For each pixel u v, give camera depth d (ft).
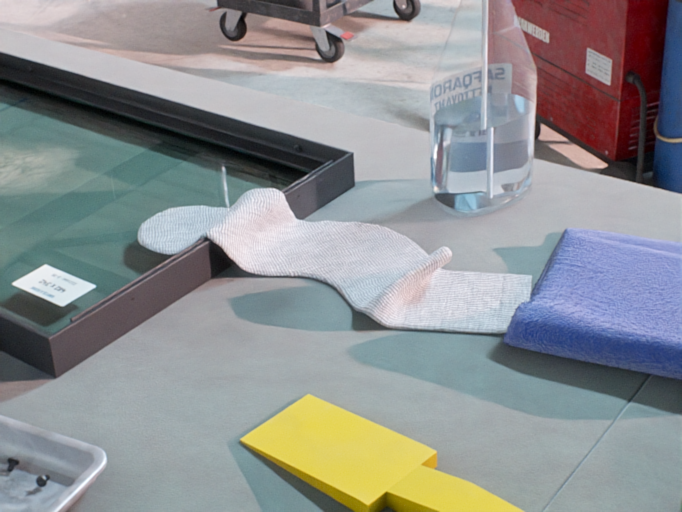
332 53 12.061
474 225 3.449
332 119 4.126
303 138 3.731
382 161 3.830
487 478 2.520
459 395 2.768
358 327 3.025
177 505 2.488
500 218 3.478
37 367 2.923
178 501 2.498
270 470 2.570
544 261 3.263
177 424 2.719
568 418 2.680
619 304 2.999
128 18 13.556
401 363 2.885
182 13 13.627
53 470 2.584
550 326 2.845
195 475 2.566
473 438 2.634
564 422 2.668
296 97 11.415
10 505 2.495
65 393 2.837
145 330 3.053
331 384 2.825
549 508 2.435
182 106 3.986
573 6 9.007
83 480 2.468
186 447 2.648
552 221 3.451
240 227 3.270
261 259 3.296
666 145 8.619
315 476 2.505
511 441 2.620
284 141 3.763
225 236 3.225
